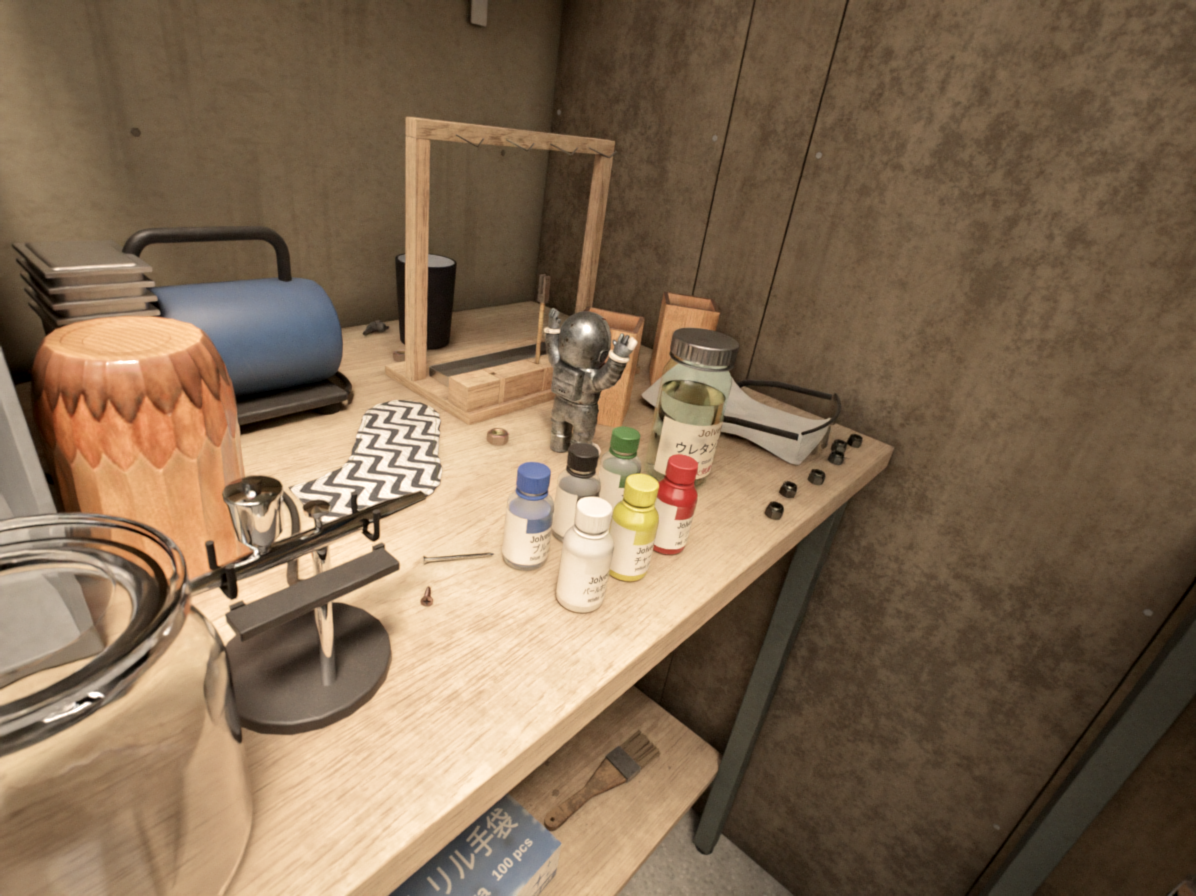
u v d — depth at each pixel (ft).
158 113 1.997
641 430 2.250
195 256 2.232
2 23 1.679
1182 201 1.776
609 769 3.211
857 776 2.988
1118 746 2.068
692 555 1.635
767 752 3.315
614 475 1.646
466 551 1.521
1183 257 1.804
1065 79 1.868
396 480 1.735
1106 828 2.335
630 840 2.947
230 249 2.306
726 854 3.614
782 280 2.592
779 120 2.433
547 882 2.716
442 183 2.842
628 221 3.009
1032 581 2.279
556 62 3.038
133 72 1.913
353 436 1.928
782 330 2.649
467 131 2.009
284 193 2.367
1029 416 2.152
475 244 3.112
